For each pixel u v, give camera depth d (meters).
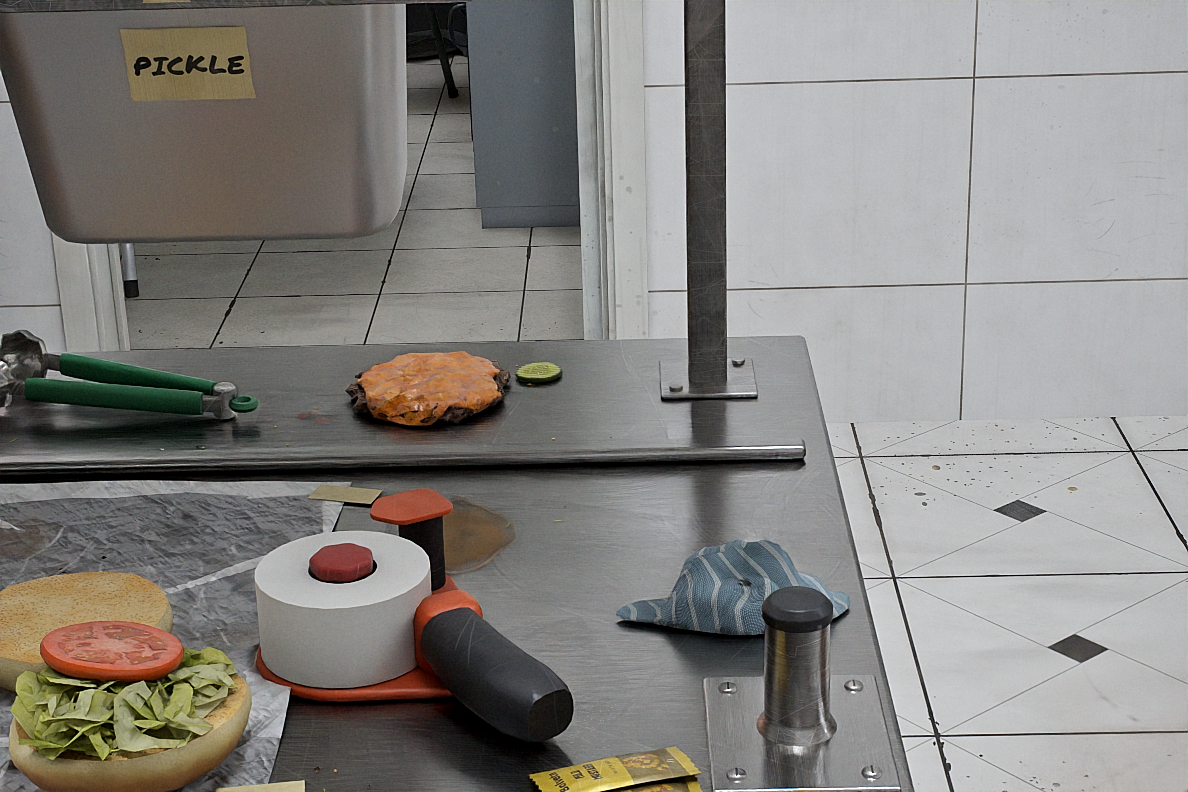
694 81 1.477
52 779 1.041
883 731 1.098
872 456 3.584
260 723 1.127
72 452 1.483
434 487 1.411
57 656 1.069
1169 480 3.460
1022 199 3.569
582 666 1.181
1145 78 3.491
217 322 4.301
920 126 3.524
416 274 4.549
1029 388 3.695
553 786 1.056
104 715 1.045
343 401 1.557
